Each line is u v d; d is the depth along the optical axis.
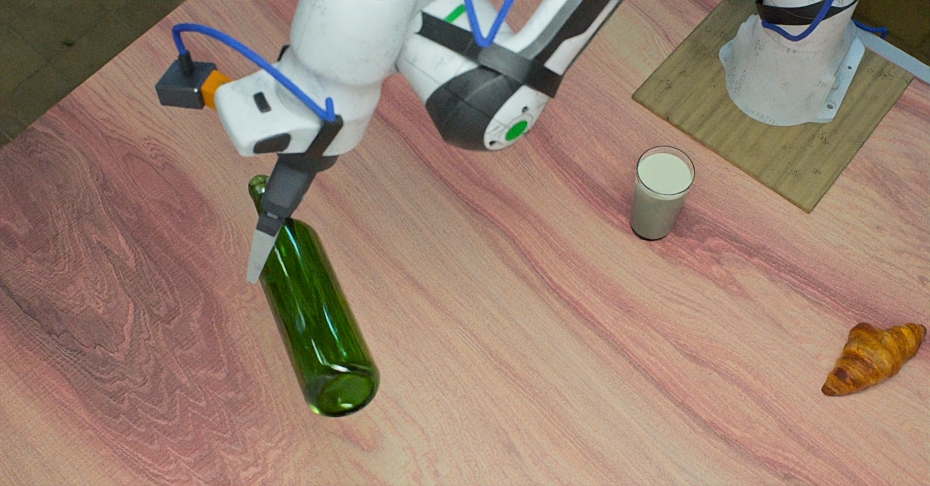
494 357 1.196
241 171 1.331
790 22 1.183
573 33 0.757
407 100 1.381
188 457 1.143
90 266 1.266
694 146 1.335
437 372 1.188
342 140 0.820
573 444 1.142
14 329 1.226
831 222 1.274
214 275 1.256
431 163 1.330
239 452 1.145
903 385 1.166
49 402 1.178
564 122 1.358
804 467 1.122
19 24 2.424
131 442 1.153
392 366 1.193
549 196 1.302
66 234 1.290
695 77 1.376
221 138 1.357
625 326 1.211
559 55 0.766
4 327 1.227
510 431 1.151
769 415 1.153
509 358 1.195
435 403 1.169
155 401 1.177
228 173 1.330
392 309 1.229
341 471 1.132
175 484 1.128
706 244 1.263
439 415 1.162
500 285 1.242
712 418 1.153
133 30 2.403
